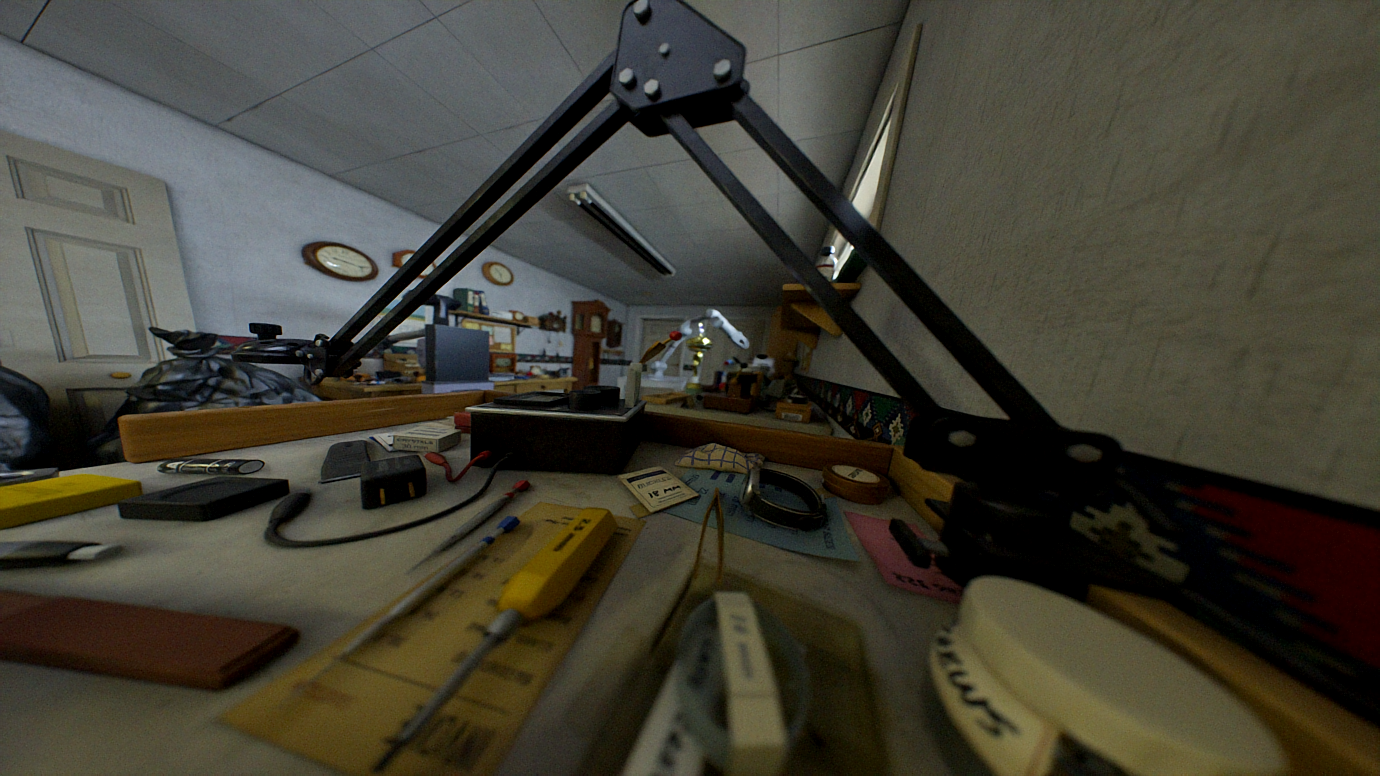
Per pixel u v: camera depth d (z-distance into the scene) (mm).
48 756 66
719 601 89
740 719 60
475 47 768
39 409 713
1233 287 97
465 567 130
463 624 104
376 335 253
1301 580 77
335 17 720
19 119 862
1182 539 99
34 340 861
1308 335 82
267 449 247
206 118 1100
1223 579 90
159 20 757
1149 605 90
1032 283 179
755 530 177
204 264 1167
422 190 1504
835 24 661
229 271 1221
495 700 82
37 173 876
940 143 345
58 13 758
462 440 308
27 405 690
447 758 69
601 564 138
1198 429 100
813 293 135
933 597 131
